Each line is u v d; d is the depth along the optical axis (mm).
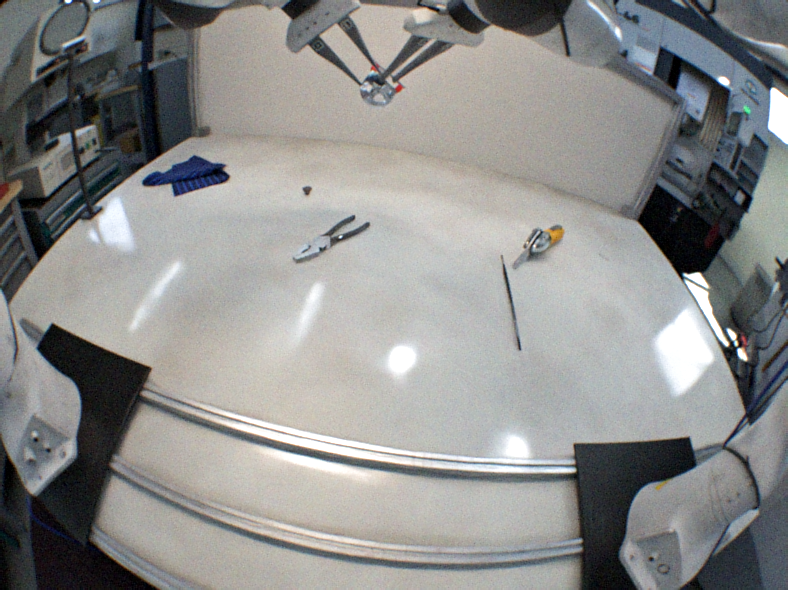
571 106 911
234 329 468
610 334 588
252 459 337
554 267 725
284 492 317
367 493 334
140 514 243
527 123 989
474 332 539
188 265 549
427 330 528
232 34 812
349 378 443
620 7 1576
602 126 933
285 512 301
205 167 825
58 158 688
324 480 337
